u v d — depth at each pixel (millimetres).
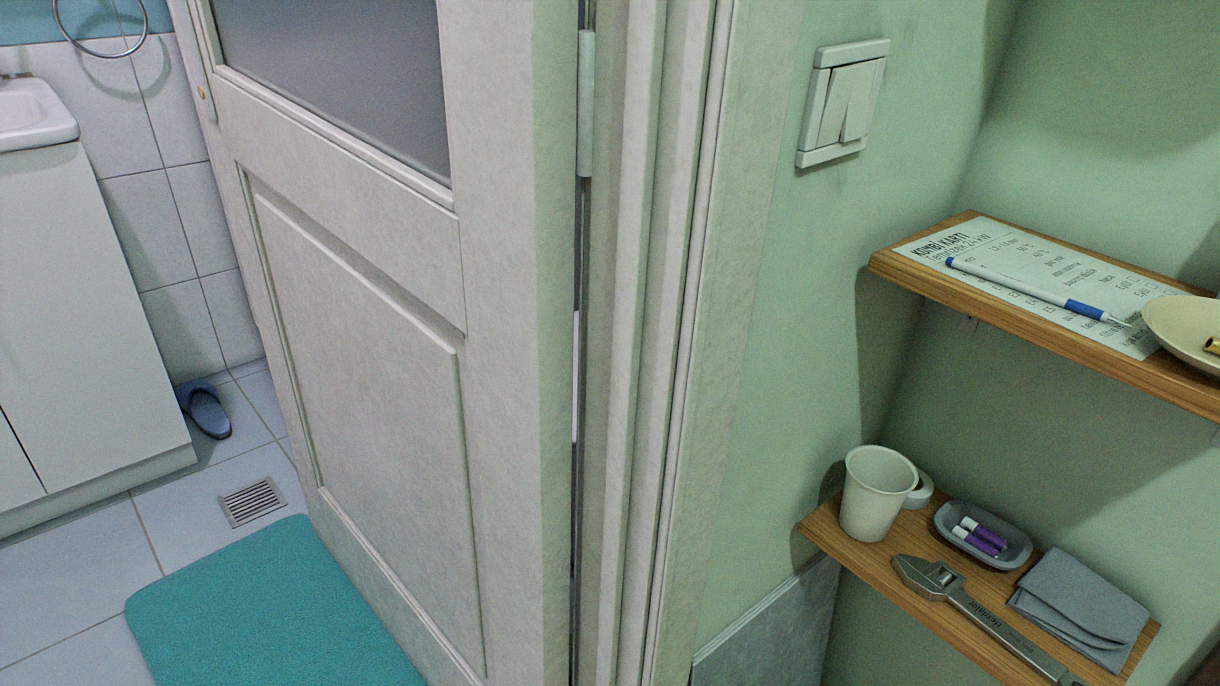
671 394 567
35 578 1485
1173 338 535
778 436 729
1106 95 624
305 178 865
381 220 744
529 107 494
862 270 684
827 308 672
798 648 1032
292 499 1695
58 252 1355
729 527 751
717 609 833
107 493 1671
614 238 548
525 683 917
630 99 468
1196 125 584
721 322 541
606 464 650
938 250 657
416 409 872
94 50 1581
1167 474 687
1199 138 585
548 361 617
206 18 949
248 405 1974
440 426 834
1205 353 520
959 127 681
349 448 1159
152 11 1616
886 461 818
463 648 1080
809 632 1038
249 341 2110
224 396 2001
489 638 992
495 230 584
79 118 1617
